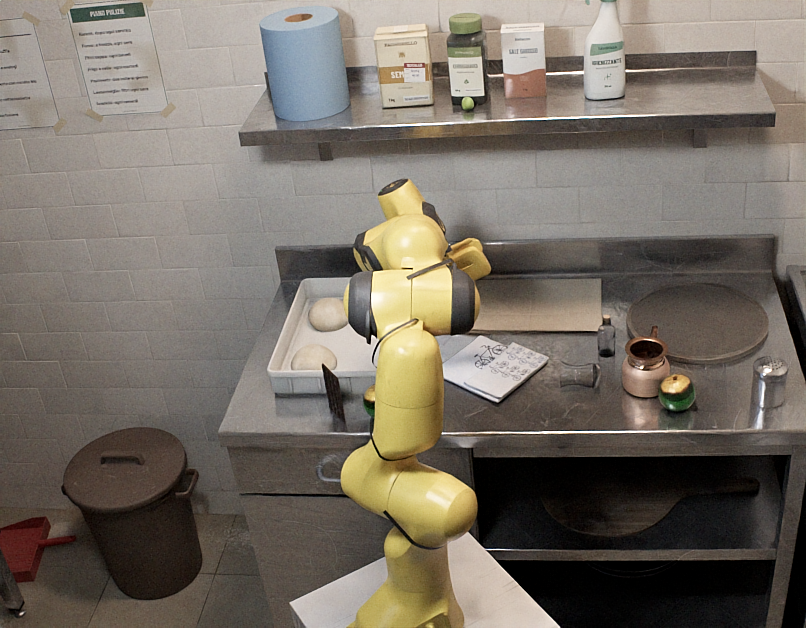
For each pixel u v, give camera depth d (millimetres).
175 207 2750
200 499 3333
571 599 2672
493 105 2299
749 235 2593
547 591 2703
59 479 3364
